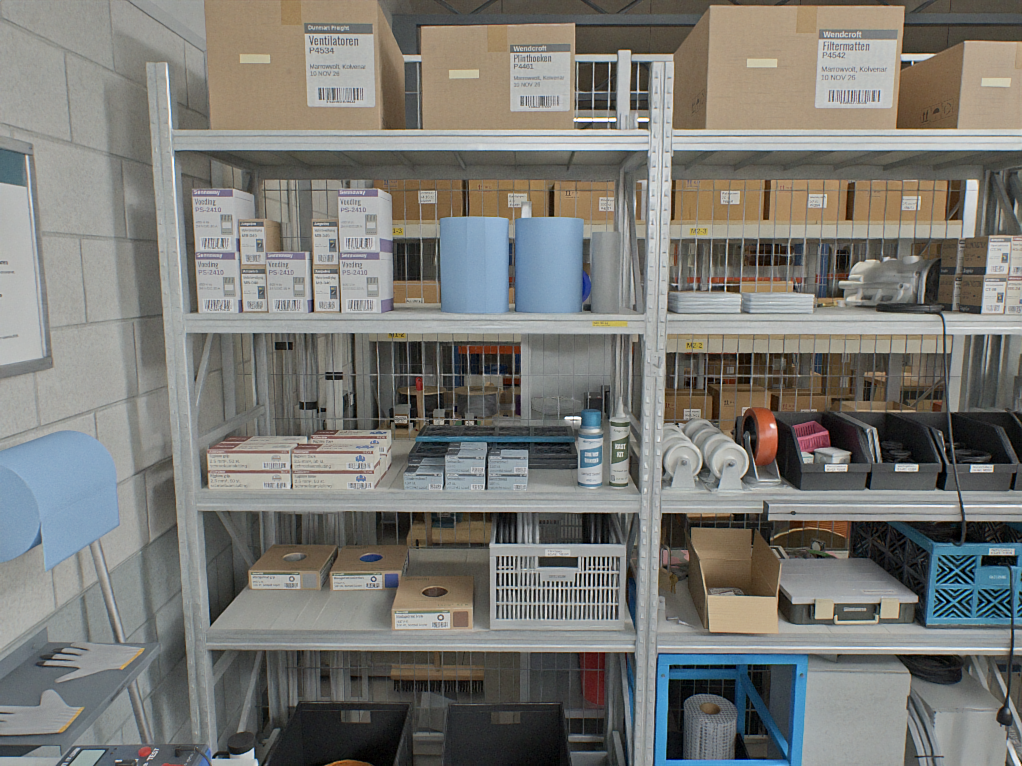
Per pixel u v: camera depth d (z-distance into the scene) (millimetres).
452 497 1865
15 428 1466
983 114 1738
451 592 2031
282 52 1739
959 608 2014
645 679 1936
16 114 1467
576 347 3247
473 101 1755
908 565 2048
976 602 1938
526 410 2540
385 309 1878
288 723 2412
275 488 1904
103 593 1660
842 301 2187
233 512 2532
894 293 2096
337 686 2863
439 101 1760
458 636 1920
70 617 1644
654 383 1821
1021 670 2603
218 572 2438
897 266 2098
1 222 1419
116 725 1831
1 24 1424
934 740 2083
